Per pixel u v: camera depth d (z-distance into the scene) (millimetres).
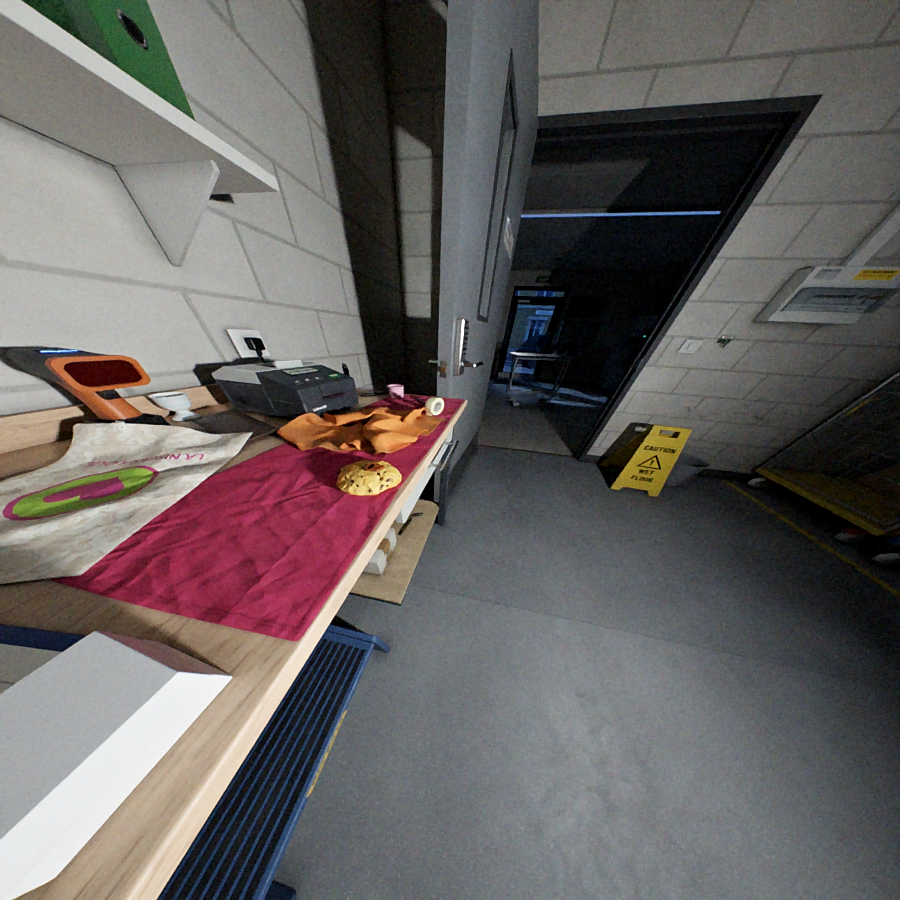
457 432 1100
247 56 486
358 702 607
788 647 771
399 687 637
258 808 373
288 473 308
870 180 829
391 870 420
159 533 212
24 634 139
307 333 780
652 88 791
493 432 2395
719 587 954
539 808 483
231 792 385
